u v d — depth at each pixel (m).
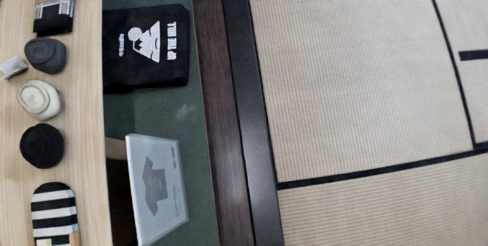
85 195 0.441
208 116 0.935
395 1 1.175
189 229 0.662
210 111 0.938
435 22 1.160
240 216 0.878
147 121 0.708
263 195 0.884
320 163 1.044
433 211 1.013
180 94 0.722
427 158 1.051
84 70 0.479
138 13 0.722
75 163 0.450
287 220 1.005
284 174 1.035
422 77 1.111
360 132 1.066
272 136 1.060
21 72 0.478
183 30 0.715
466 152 1.055
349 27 1.146
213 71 0.963
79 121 0.463
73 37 0.491
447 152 1.055
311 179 1.032
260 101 0.940
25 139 0.398
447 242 0.990
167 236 0.658
